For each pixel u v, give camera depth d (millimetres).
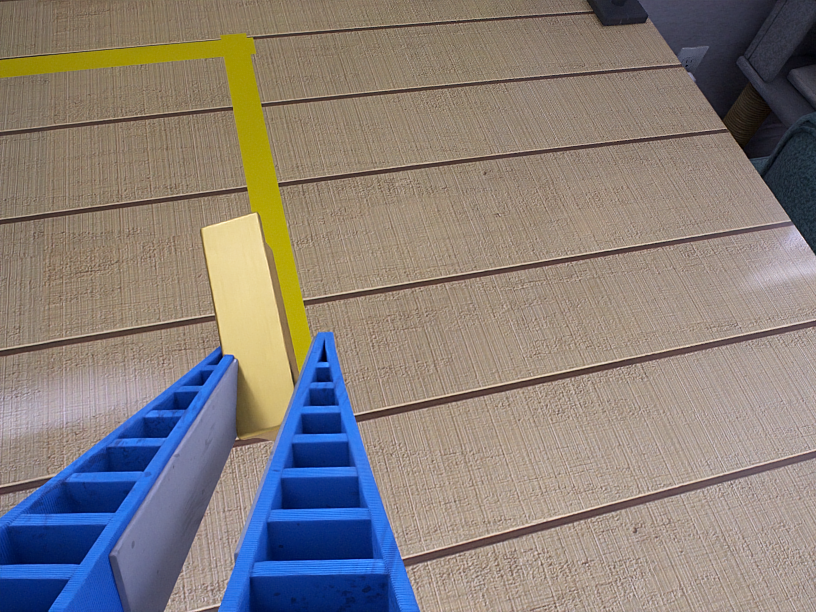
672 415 504
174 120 617
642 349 533
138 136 602
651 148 660
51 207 550
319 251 553
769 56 1293
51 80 630
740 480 481
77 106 615
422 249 564
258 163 598
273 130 622
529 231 587
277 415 143
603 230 596
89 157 583
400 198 592
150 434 121
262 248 154
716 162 659
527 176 622
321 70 673
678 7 1268
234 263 154
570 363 519
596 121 673
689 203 625
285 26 706
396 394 491
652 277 573
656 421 500
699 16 1303
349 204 583
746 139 1476
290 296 526
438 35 723
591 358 523
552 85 697
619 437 490
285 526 89
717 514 465
